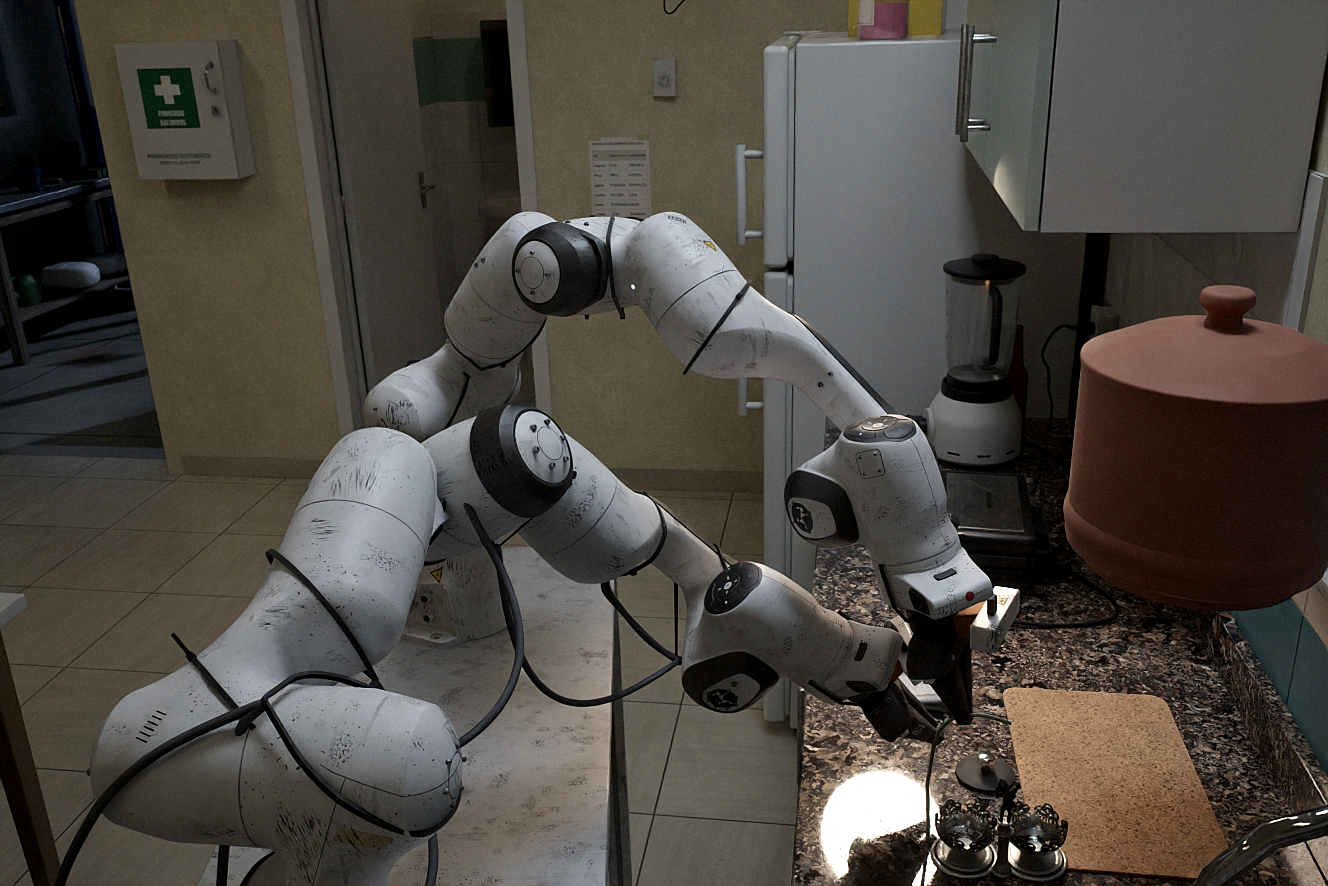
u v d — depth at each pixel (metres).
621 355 4.285
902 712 1.247
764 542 2.750
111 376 6.064
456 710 1.454
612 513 1.144
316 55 4.133
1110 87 1.337
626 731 3.003
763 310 1.240
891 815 1.307
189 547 4.111
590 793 1.295
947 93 2.323
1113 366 1.052
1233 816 1.287
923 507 1.104
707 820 2.671
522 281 1.281
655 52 3.878
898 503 1.101
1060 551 1.895
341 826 0.755
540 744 1.383
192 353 4.553
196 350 4.545
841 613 1.269
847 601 1.764
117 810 0.781
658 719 3.048
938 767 1.384
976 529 1.743
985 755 1.354
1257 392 0.974
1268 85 1.312
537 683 1.148
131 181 4.330
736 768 2.845
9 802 2.221
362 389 4.595
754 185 3.987
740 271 4.103
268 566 3.953
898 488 1.098
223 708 0.783
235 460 4.688
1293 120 1.321
